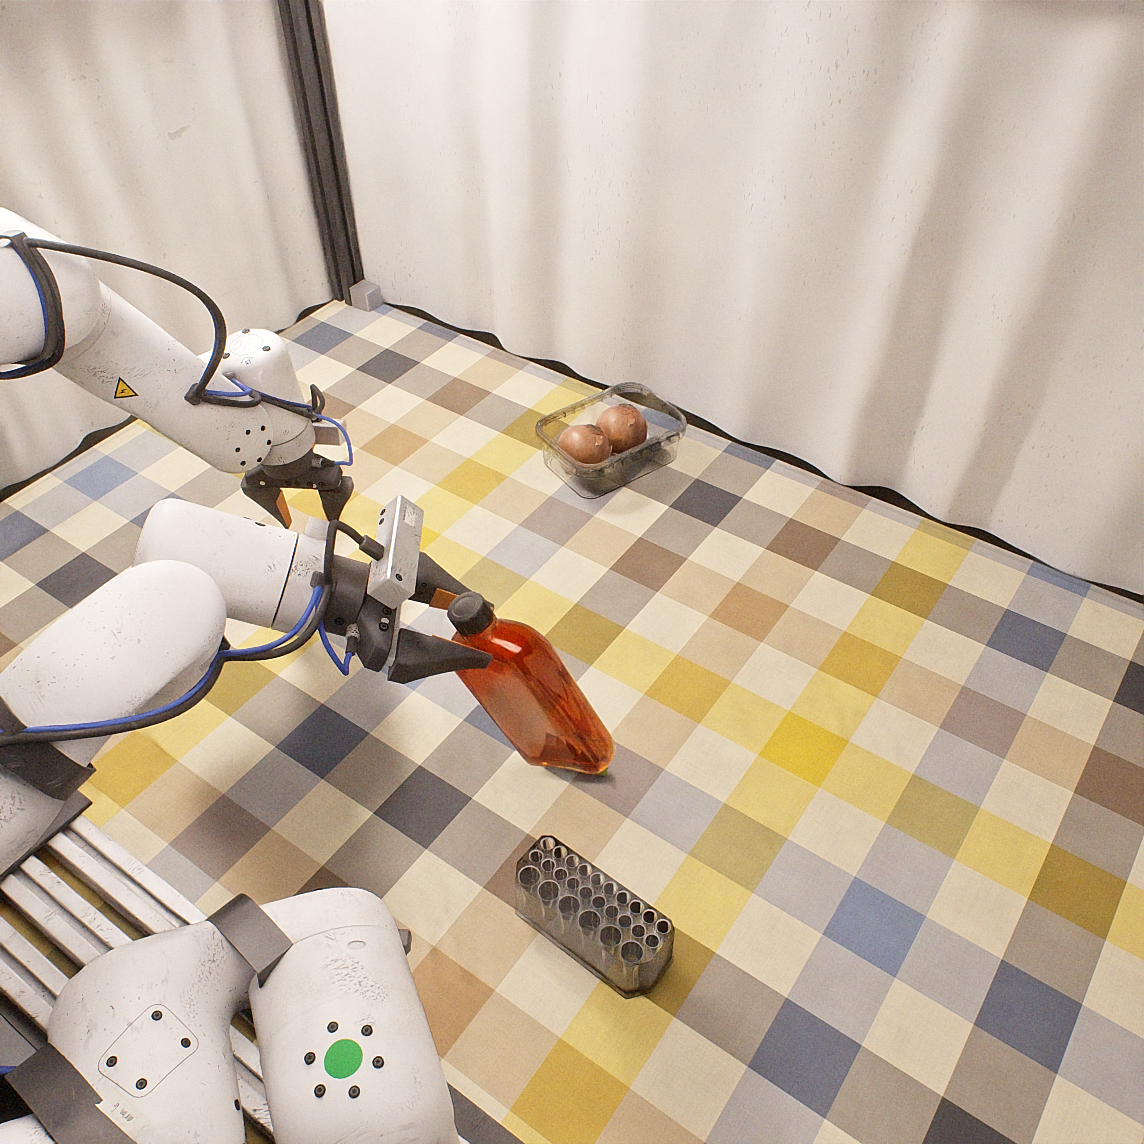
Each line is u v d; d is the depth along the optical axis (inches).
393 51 58.69
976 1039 36.02
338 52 60.57
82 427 60.65
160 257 59.49
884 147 45.59
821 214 48.87
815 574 52.18
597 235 57.68
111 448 60.16
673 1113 34.45
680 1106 34.60
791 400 56.61
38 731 23.84
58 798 24.74
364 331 68.72
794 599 50.98
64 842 40.12
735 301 55.11
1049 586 51.39
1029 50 40.19
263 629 50.00
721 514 55.46
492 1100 34.80
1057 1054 35.63
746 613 50.36
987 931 38.79
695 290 56.49
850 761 44.22
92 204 54.88
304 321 69.69
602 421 57.48
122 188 56.27
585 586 51.78
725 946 38.50
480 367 65.57
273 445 43.66
